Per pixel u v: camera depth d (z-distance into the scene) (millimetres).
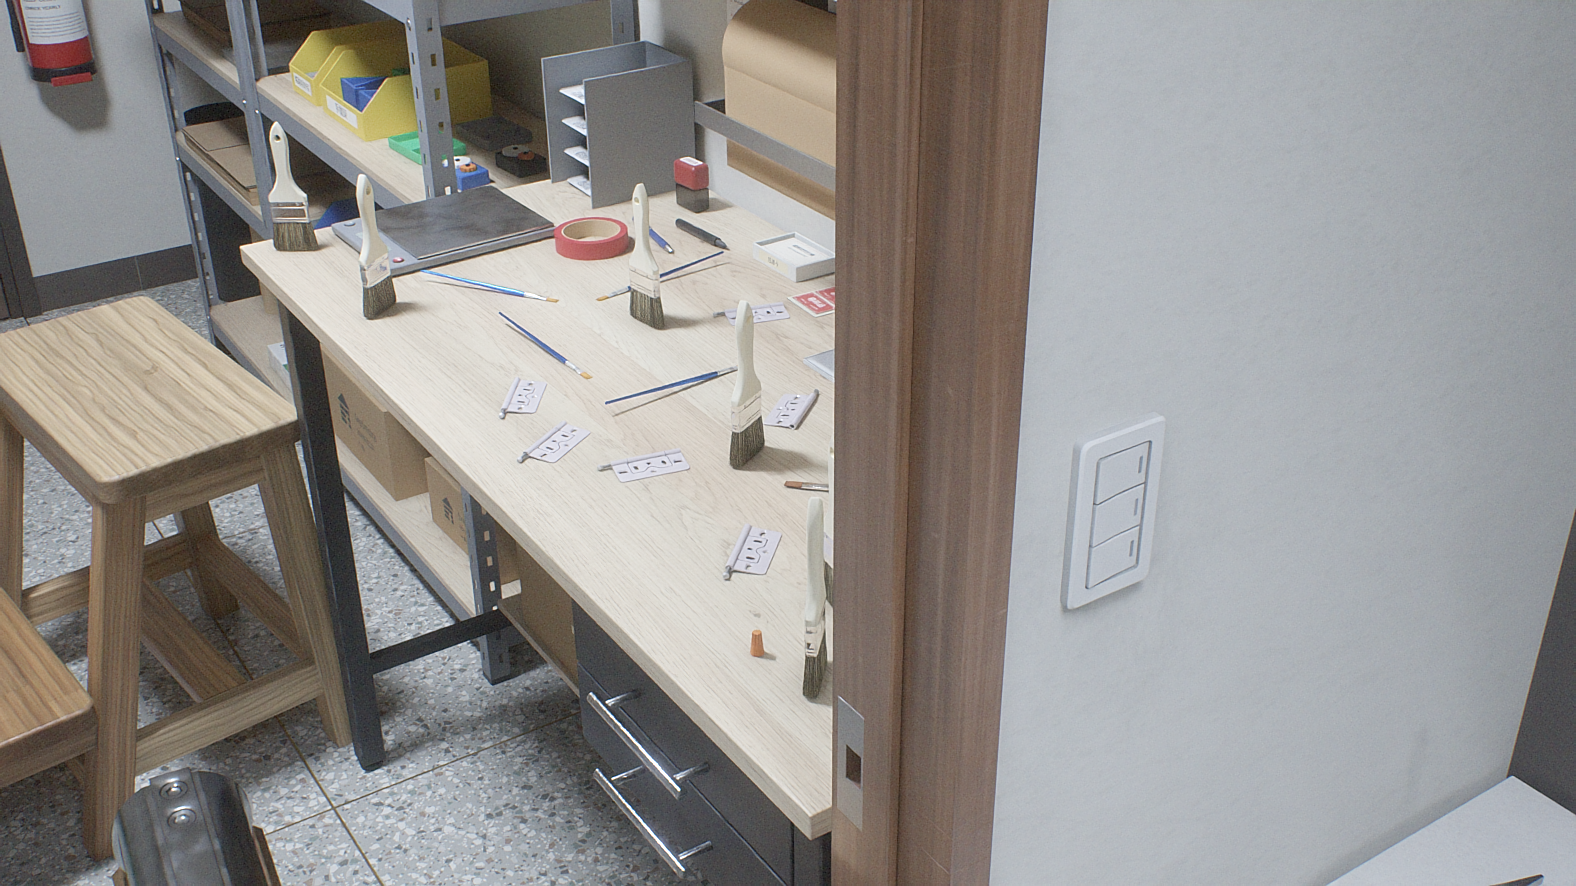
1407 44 1016
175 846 1946
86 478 2321
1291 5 943
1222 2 911
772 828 1400
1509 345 1225
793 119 1916
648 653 1448
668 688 1429
